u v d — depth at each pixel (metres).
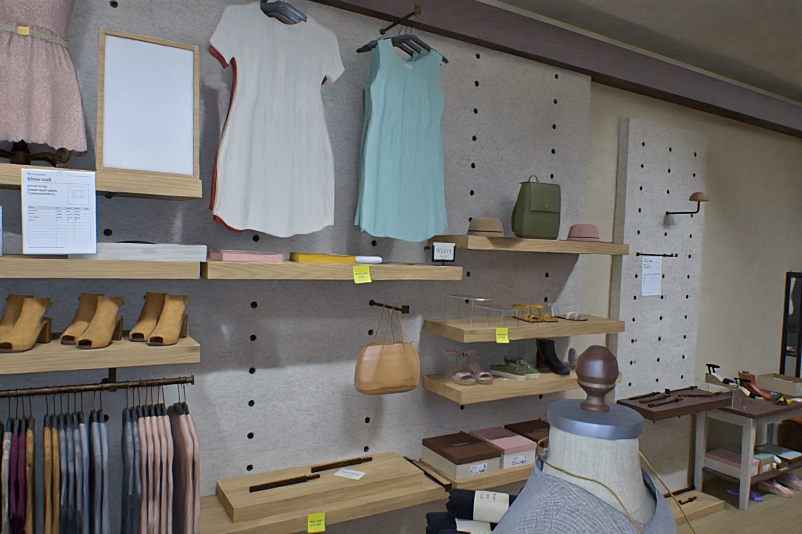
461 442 3.100
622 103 3.964
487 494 1.362
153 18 2.362
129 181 2.019
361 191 2.596
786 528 3.929
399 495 2.673
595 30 3.746
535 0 3.335
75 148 2.022
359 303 2.924
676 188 4.193
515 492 3.546
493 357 3.394
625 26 3.656
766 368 5.145
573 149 3.635
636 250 4.000
